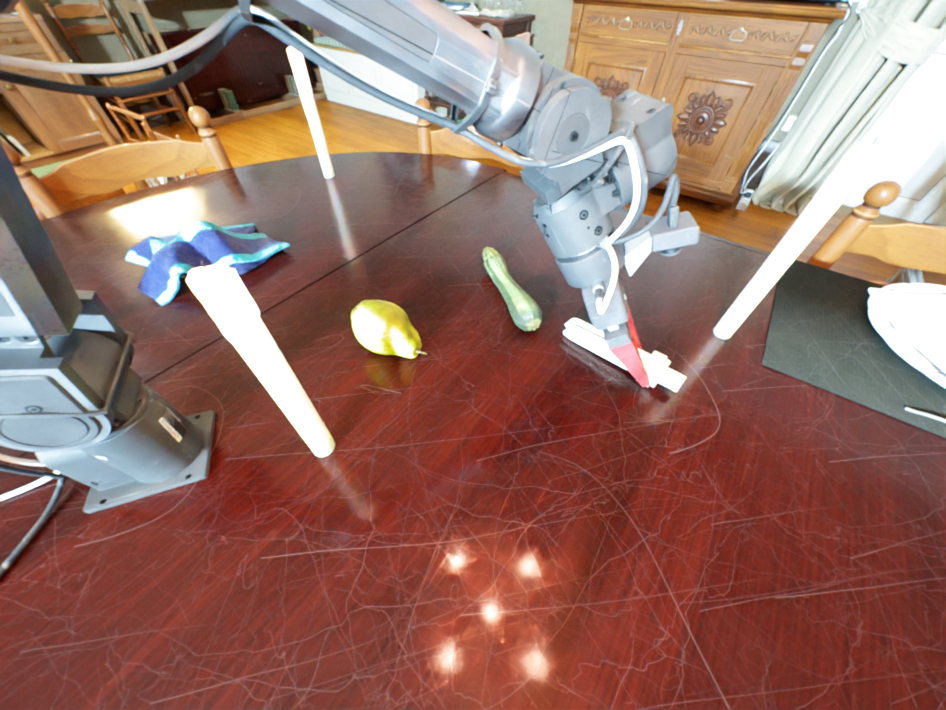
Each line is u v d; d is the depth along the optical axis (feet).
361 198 2.405
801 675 0.834
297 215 2.240
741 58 6.006
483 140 0.772
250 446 1.198
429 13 0.566
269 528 1.030
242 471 1.141
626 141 0.785
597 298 1.021
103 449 0.925
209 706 0.787
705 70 6.340
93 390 0.798
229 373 1.402
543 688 0.813
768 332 1.587
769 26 5.603
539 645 0.864
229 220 2.187
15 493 1.074
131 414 0.942
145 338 1.521
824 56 6.477
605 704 0.797
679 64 6.494
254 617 0.892
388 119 11.405
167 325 1.575
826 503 1.099
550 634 0.878
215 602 0.912
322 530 1.028
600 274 1.059
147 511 1.056
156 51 9.702
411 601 0.919
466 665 0.838
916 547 1.020
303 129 10.663
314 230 2.123
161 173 2.692
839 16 5.062
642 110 0.867
